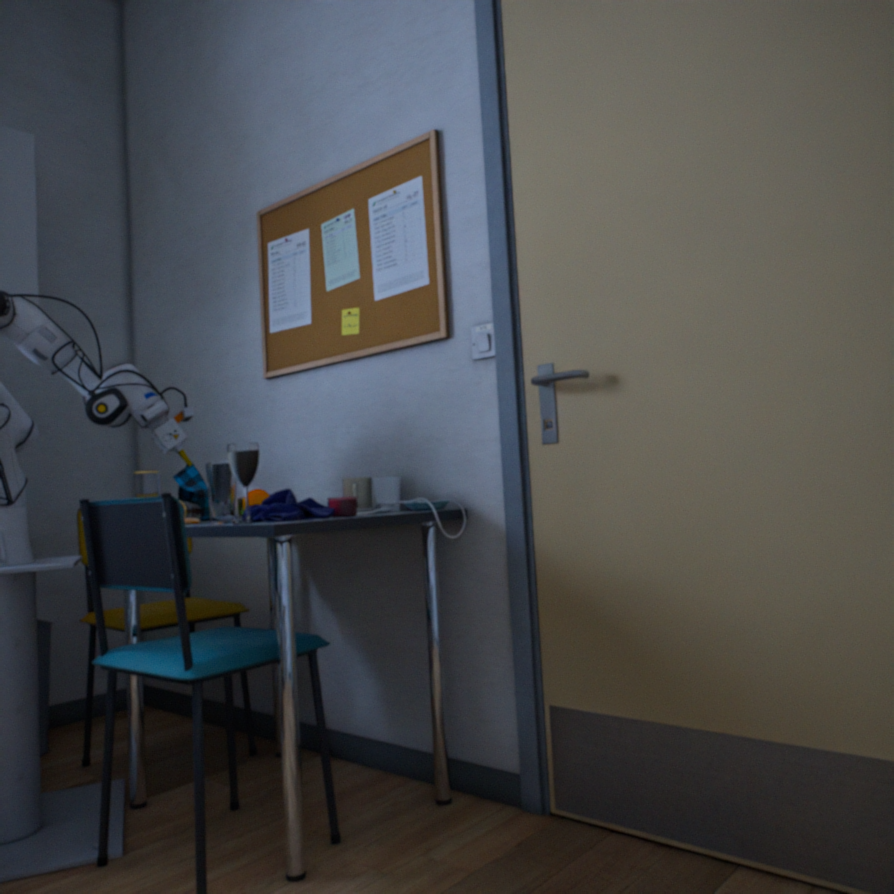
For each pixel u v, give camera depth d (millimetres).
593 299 1774
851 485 1419
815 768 1455
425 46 2122
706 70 1603
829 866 1438
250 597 2634
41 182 2960
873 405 1396
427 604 1970
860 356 1411
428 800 1973
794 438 1485
